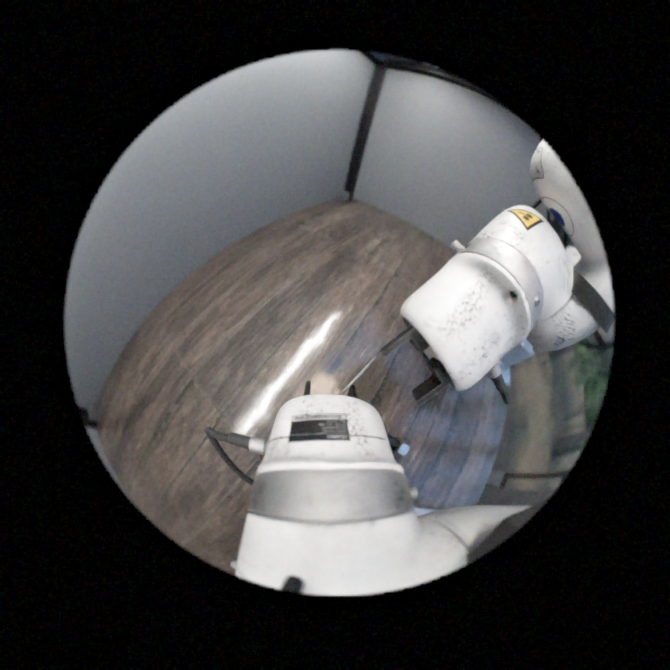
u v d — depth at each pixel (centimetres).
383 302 26.5
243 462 12.0
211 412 13.9
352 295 26.1
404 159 31.5
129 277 10.6
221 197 19.0
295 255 28.8
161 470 6.6
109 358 8.7
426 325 7.6
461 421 18.0
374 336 23.0
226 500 8.3
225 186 18.0
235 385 16.4
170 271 18.4
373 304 25.9
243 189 21.6
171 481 6.4
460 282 7.1
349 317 23.9
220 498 8.2
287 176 27.3
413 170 33.1
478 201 28.2
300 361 19.5
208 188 15.5
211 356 17.3
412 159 30.3
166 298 19.4
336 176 39.8
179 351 16.2
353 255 31.5
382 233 39.2
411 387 20.0
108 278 6.5
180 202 12.8
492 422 18.0
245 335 19.7
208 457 10.9
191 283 22.0
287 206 34.7
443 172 28.4
